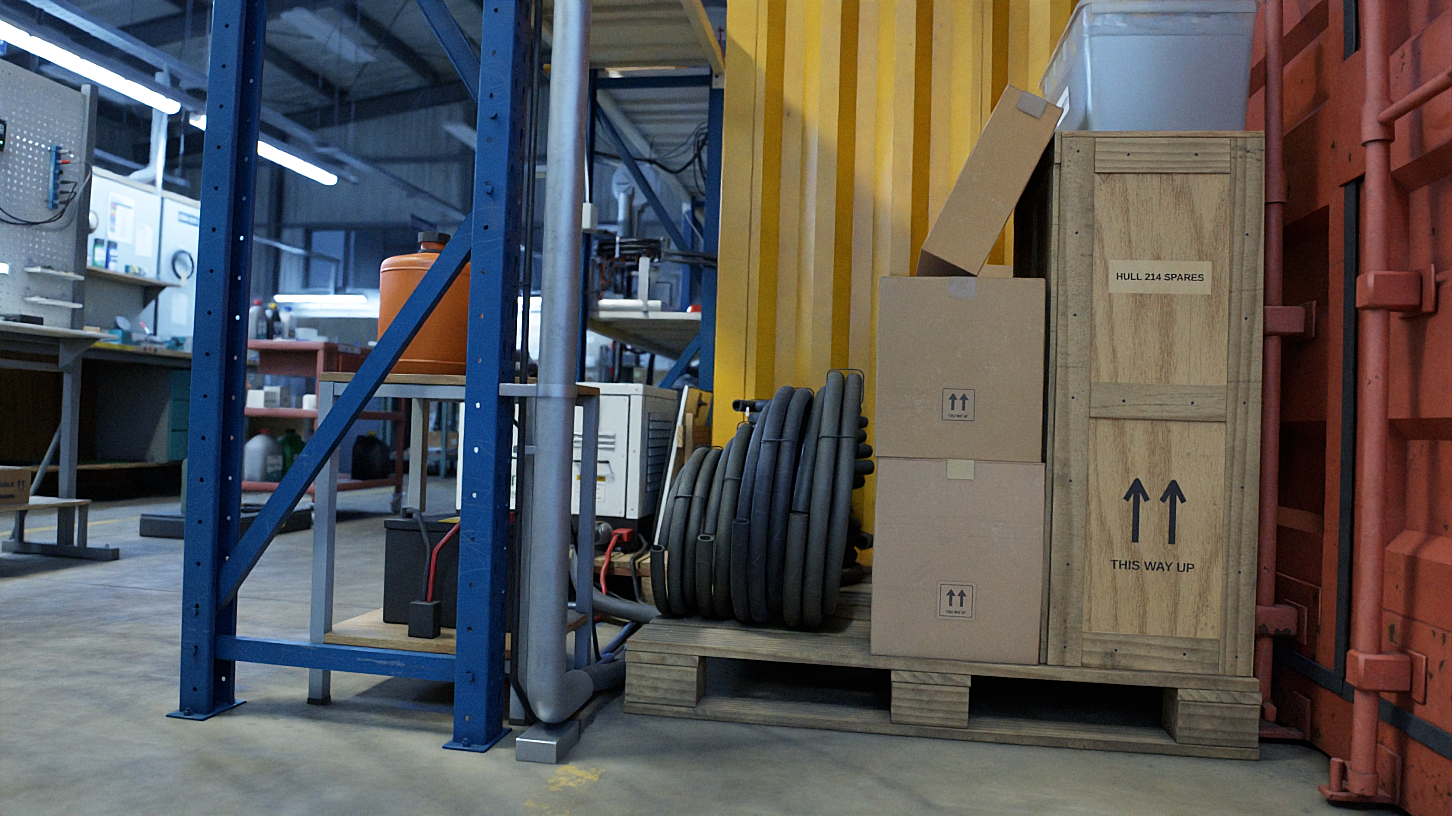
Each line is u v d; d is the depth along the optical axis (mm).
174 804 1294
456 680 1599
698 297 14188
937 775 1536
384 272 1907
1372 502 1384
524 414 1660
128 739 1539
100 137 14999
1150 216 1709
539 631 1545
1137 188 1714
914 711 1730
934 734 1723
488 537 1596
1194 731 1651
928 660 1729
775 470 1856
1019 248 2216
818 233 3113
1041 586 1710
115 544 3712
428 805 1341
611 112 4180
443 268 1652
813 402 2023
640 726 1740
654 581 1943
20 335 3168
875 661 1744
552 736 1557
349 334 11926
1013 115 1745
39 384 5708
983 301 1744
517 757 1537
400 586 1892
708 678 2093
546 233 1568
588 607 2082
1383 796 1403
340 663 1665
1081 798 1449
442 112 14902
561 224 1558
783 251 3175
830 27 3124
